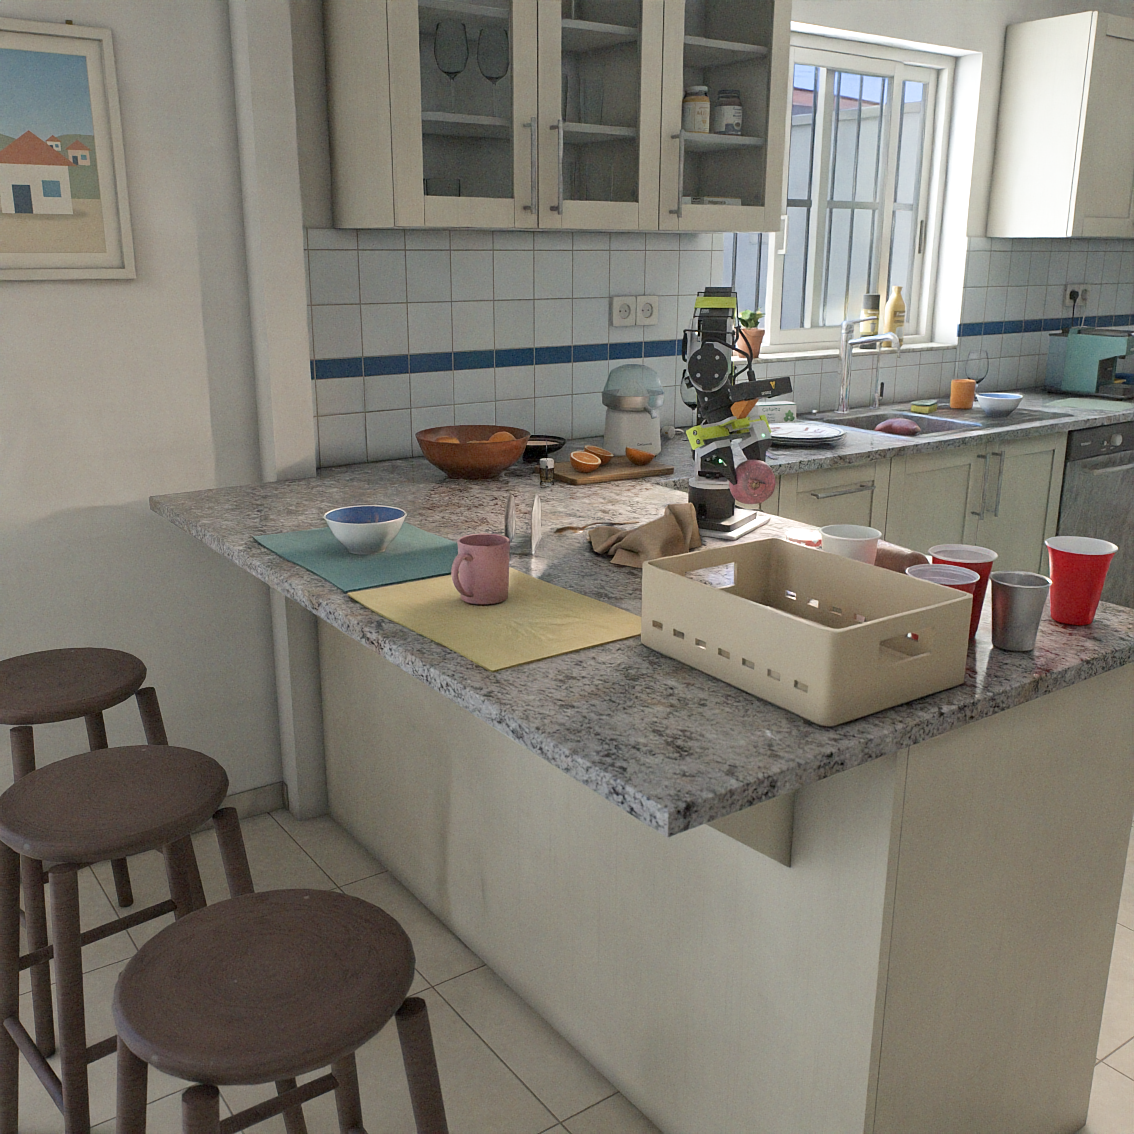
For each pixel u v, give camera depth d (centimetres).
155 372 257.3
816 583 164.3
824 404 387.9
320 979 126.9
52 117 233.5
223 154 255.4
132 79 241.2
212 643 279.6
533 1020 218.5
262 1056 114.4
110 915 252.1
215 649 280.4
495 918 229.0
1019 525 372.5
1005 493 363.7
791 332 388.4
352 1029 118.6
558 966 211.1
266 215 254.1
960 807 147.3
